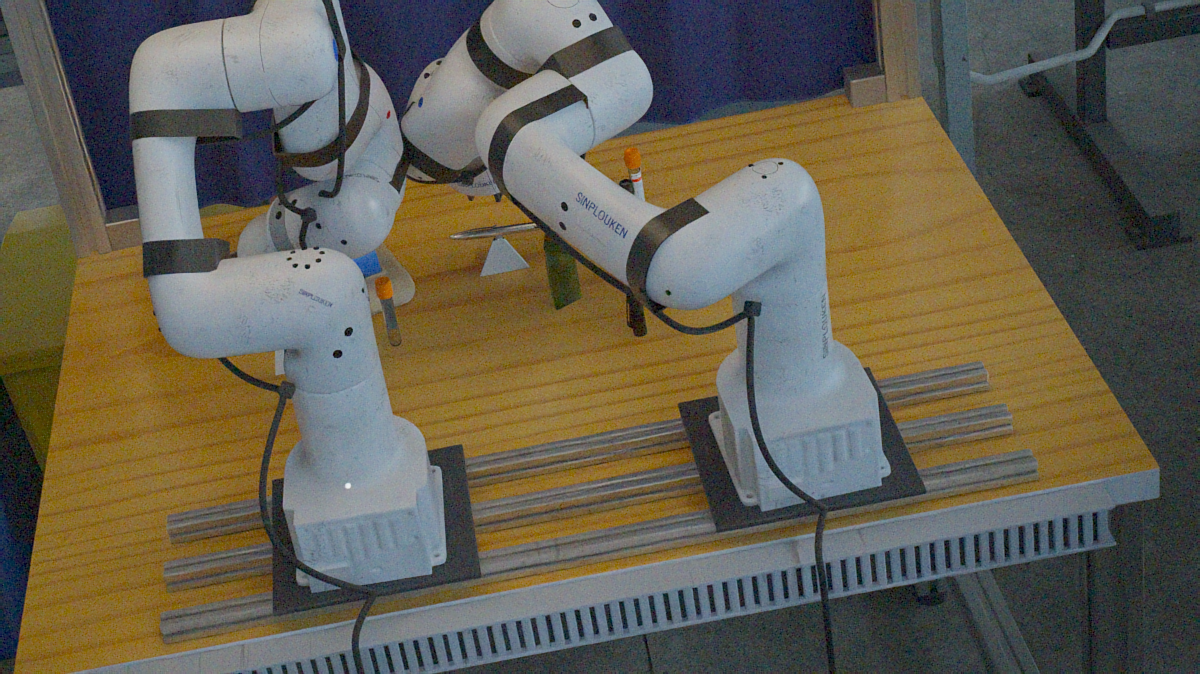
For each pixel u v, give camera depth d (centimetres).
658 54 228.1
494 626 166.0
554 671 263.7
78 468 194.1
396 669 167.4
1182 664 245.8
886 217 207.2
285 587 169.6
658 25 226.1
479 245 216.6
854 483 166.9
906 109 225.6
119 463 193.6
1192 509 268.9
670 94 230.1
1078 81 345.3
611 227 157.8
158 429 197.4
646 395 188.2
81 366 209.7
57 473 194.0
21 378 259.2
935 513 167.7
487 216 221.5
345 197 181.3
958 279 195.5
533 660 266.2
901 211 207.7
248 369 203.7
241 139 174.2
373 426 166.1
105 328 215.3
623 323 199.1
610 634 167.6
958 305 191.8
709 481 171.8
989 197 343.3
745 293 163.5
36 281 267.2
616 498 174.7
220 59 162.8
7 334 259.0
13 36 215.8
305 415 165.6
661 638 265.5
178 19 222.9
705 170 221.8
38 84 218.8
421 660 167.5
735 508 168.2
